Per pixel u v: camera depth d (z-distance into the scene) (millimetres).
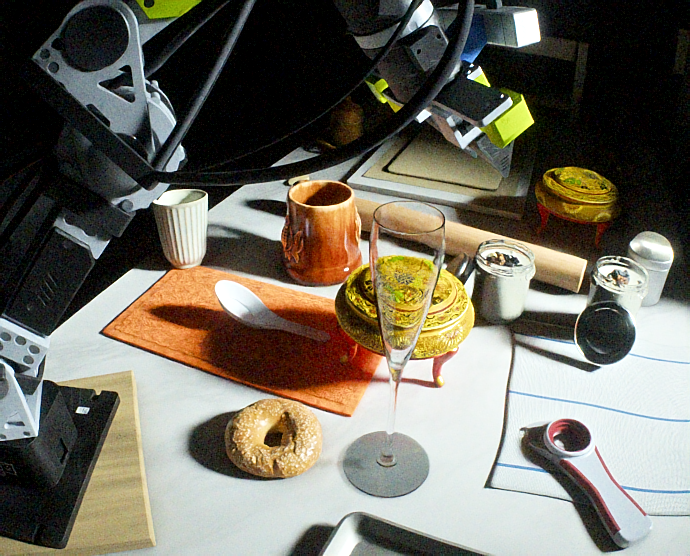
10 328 342
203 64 3561
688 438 489
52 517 389
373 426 528
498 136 337
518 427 521
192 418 531
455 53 209
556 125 1328
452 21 407
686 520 408
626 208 874
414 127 1221
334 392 562
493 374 588
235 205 918
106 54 276
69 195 318
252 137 3670
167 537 414
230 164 3276
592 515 428
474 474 477
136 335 629
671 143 1263
